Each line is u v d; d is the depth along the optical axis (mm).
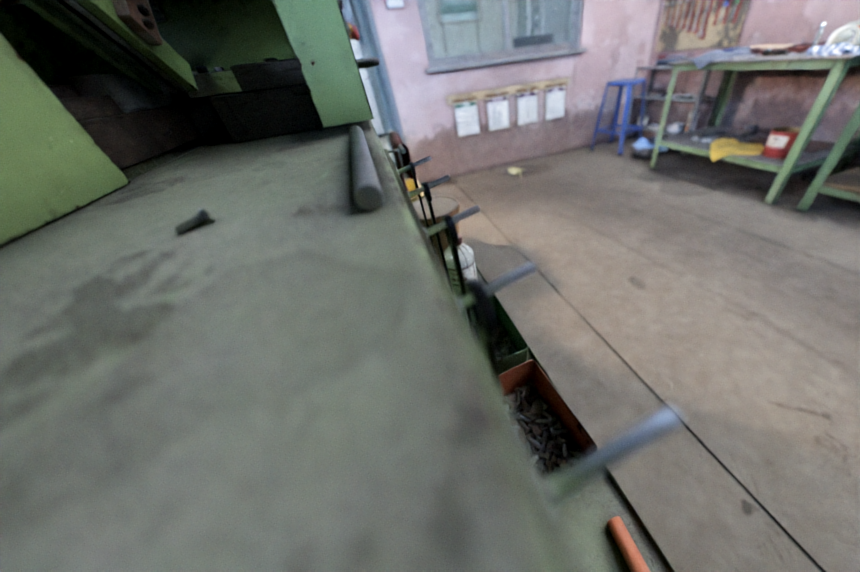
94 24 322
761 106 2344
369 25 2195
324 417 77
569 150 3328
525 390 495
